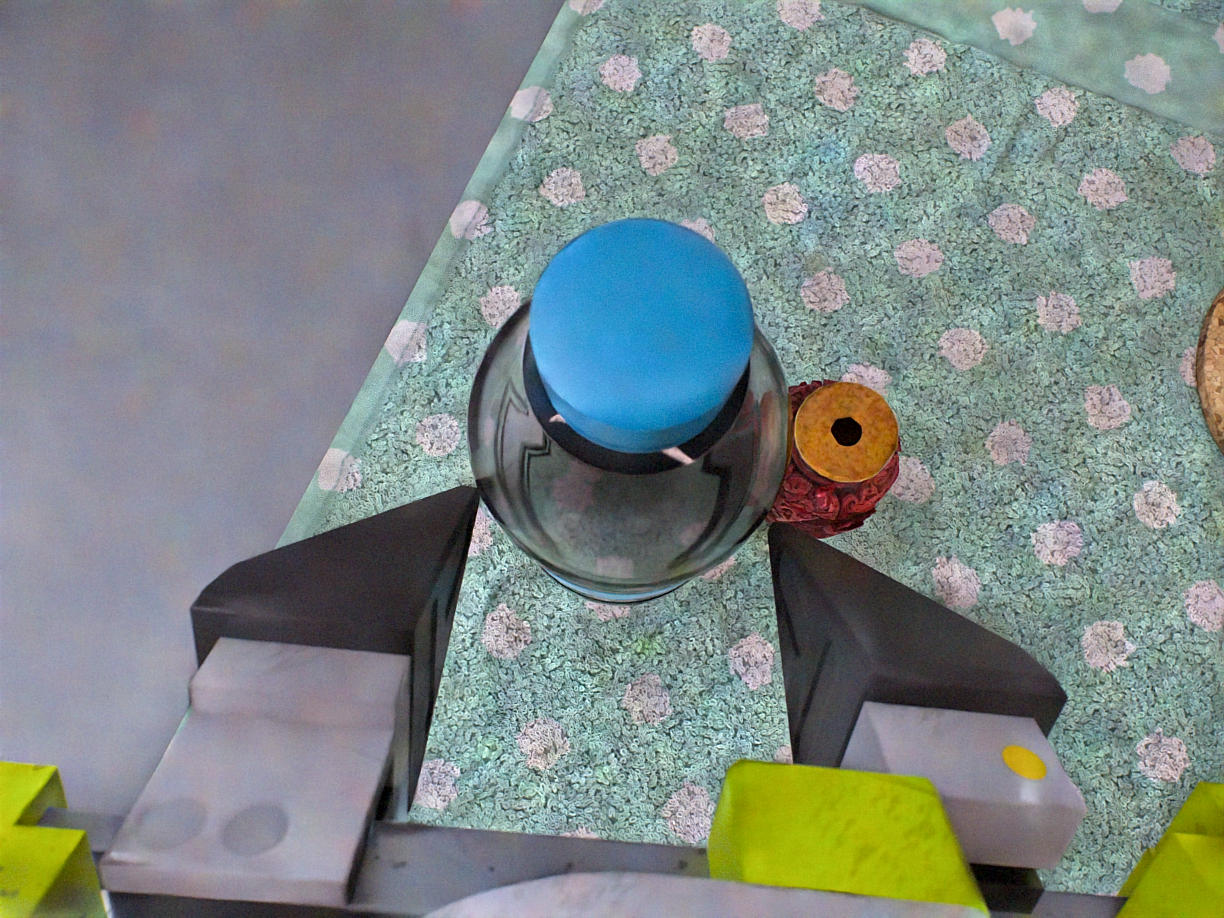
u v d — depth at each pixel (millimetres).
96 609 256
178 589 256
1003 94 277
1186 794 233
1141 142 272
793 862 76
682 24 286
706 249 93
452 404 261
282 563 110
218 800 84
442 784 239
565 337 90
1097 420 255
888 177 272
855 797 84
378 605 101
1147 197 269
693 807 236
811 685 125
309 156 284
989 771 97
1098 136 273
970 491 251
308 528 255
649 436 94
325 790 86
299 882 78
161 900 79
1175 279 263
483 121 285
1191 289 262
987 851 97
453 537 130
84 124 289
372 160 283
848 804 83
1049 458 253
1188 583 244
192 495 262
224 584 101
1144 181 270
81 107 290
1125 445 253
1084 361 258
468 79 288
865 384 259
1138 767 235
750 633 245
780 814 80
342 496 256
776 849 77
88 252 279
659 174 275
